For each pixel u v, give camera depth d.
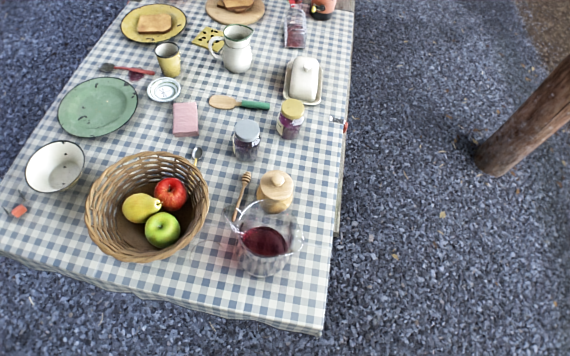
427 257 1.578
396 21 2.583
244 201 0.807
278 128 0.890
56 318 1.251
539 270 1.622
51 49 2.034
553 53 2.704
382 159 1.850
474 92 2.257
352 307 1.417
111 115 0.889
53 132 0.848
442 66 2.360
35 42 2.056
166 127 0.895
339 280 1.487
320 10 1.176
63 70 1.973
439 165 1.880
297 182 0.851
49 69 1.936
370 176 1.793
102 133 0.839
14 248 0.681
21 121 1.721
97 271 0.683
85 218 0.656
